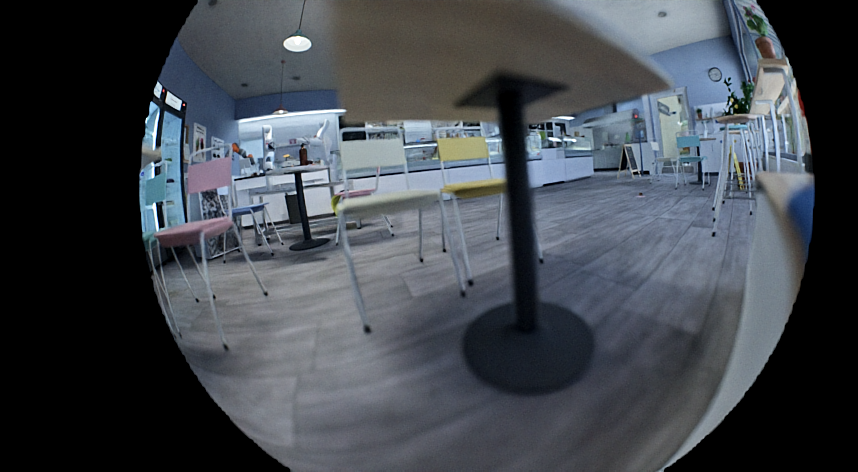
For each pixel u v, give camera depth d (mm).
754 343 116
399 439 303
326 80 4656
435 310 825
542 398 400
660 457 124
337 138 5740
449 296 924
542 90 515
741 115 786
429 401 418
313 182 3502
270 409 270
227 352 401
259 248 1779
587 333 575
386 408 387
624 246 1188
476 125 7965
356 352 583
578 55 344
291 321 707
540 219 2099
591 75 437
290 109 4724
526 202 545
